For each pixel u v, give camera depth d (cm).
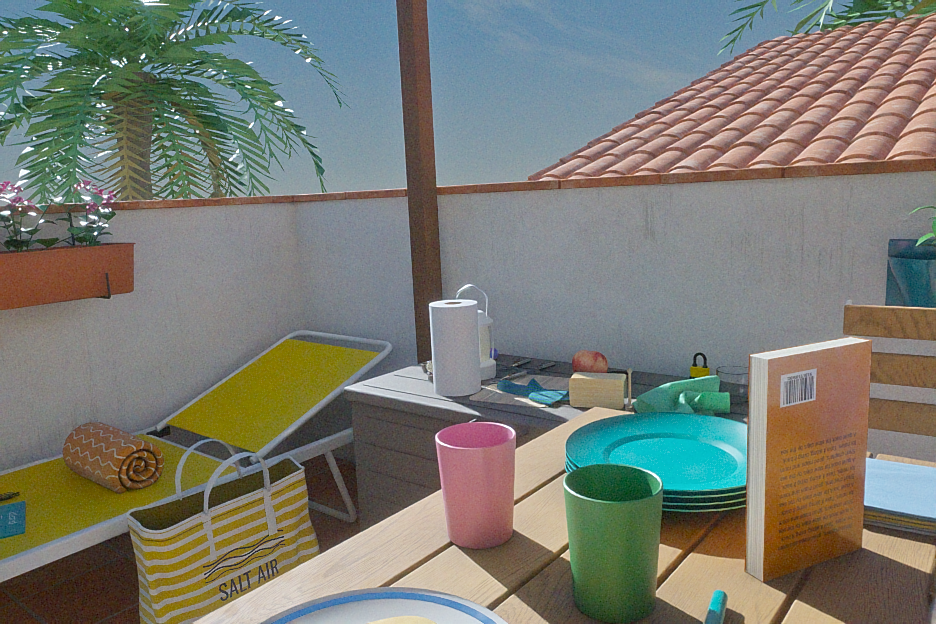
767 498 53.9
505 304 227.1
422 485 184.8
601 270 203.8
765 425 53.0
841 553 58.4
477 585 56.6
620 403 162.9
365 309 268.4
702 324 187.8
